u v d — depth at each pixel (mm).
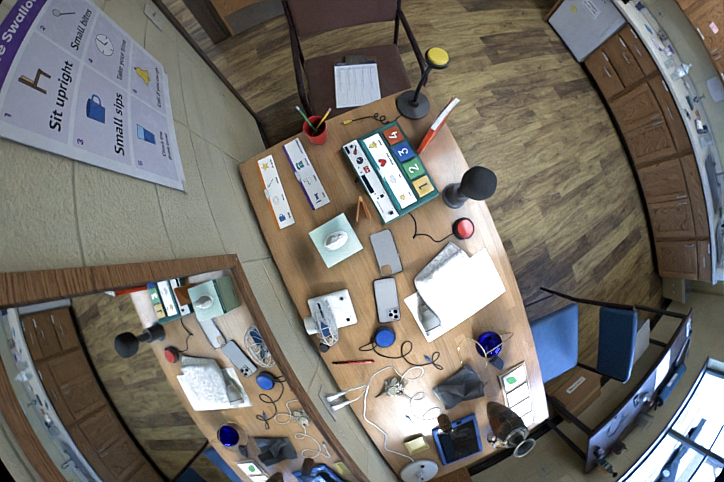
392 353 870
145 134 394
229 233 662
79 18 151
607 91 1504
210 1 1233
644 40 791
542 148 1660
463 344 871
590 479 746
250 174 890
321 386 757
